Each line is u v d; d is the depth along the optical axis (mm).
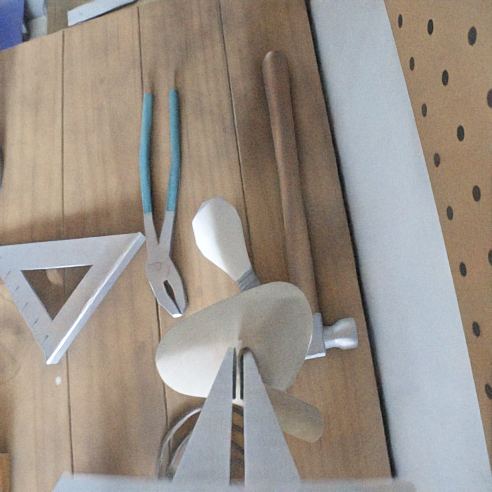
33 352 429
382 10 271
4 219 466
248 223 440
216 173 454
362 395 392
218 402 144
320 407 393
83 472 398
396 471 387
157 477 387
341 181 472
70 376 420
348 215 460
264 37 486
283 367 258
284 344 256
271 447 119
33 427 412
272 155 452
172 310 413
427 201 244
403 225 291
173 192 440
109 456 400
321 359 403
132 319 427
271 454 116
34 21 1649
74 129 483
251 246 434
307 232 414
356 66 350
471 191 157
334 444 385
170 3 509
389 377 376
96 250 436
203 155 460
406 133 262
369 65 316
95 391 415
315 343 383
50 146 481
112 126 479
